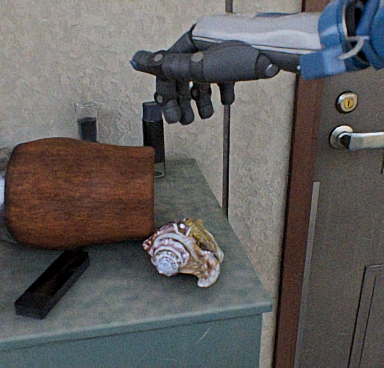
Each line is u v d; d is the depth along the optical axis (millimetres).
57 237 508
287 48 420
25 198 491
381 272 1053
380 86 863
